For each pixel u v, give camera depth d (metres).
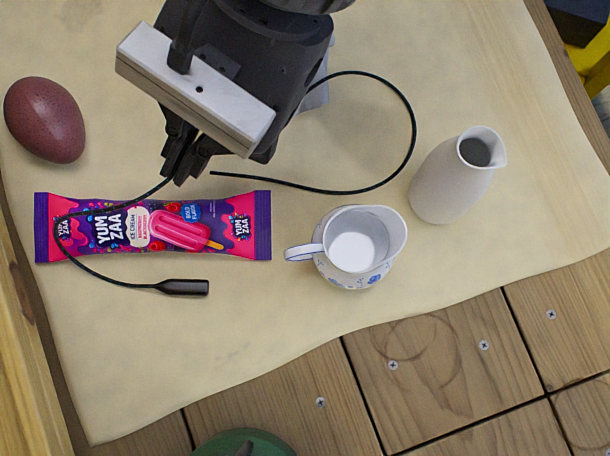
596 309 0.555
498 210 0.569
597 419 0.539
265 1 0.340
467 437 0.536
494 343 0.550
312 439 0.535
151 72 0.348
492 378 0.544
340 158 0.577
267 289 0.556
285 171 0.574
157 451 0.532
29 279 0.557
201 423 0.537
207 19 0.367
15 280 0.403
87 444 0.533
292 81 0.379
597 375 0.551
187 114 0.364
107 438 0.533
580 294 0.557
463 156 0.528
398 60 0.594
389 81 0.590
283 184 0.570
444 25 0.600
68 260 0.559
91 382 0.541
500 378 0.544
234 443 0.478
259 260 0.560
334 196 0.571
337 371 0.545
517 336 0.551
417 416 0.539
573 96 0.589
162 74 0.348
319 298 0.554
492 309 0.555
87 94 0.586
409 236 0.565
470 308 0.555
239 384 0.542
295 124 0.582
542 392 0.543
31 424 0.366
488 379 0.544
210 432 0.535
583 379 0.556
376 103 0.586
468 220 0.567
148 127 0.581
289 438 0.535
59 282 0.556
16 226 0.564
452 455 0.533
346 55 0.594
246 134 0.353
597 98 1.535
